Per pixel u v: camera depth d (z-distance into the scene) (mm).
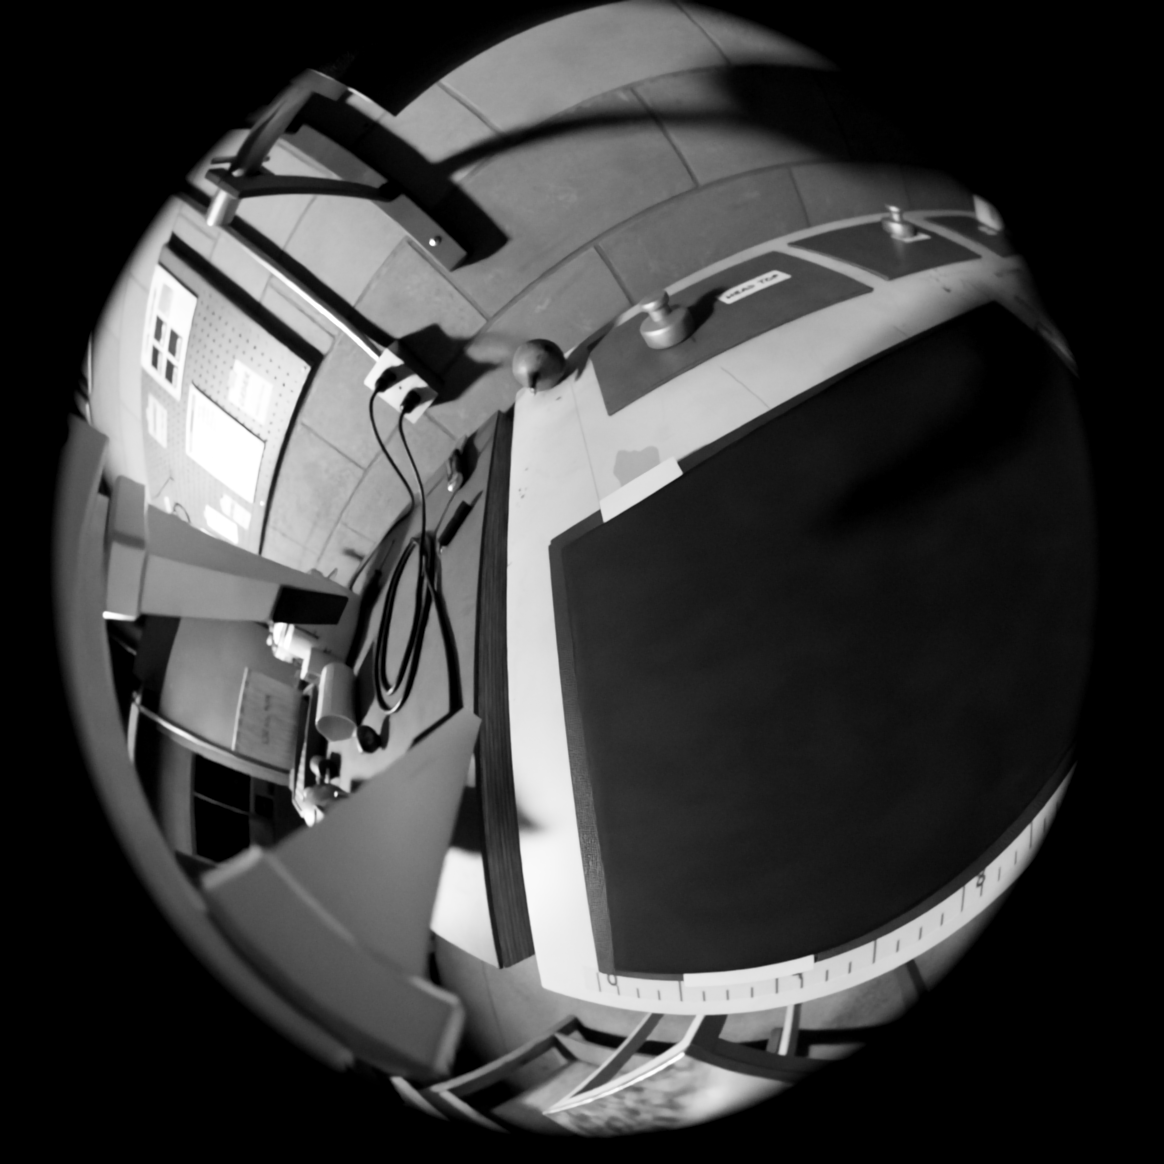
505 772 219
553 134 163
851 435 116
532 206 257
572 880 122
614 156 197
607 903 96
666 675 136
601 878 105
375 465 551
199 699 497
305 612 71
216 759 463
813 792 75
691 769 110
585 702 155
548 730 179
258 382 299
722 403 203
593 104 120
